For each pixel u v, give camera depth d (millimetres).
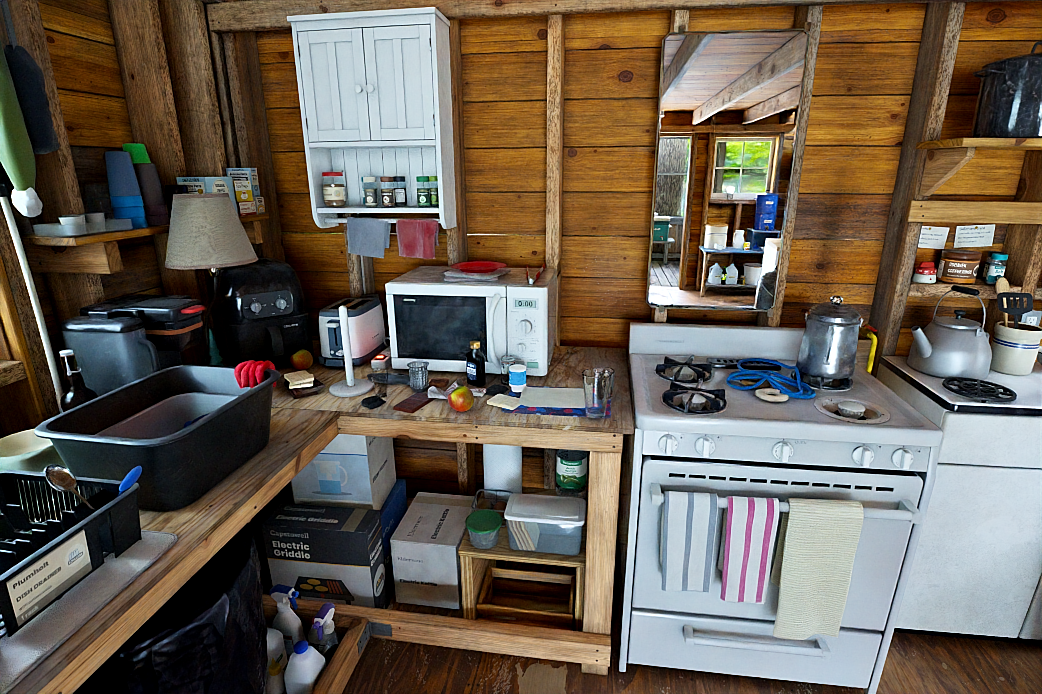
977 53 1743
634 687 1681
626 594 1608
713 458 1441
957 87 1781
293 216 2270
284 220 2281
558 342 2188
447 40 1814
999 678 1680
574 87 1959
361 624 1708
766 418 1441
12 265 1294
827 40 1798
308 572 1851
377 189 2023
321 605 1784
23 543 872
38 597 793
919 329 1699
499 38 1946
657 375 1746
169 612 1443
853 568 1469
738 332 1902
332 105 1805
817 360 1625
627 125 1974
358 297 2068
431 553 1931
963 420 1539
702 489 1463
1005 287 1786
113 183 1472
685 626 1603
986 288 1822
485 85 2002
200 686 1078
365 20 1709
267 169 2179
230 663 1142
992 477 1577
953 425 1548
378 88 1773
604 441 1468
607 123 1982
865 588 1483
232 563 1363
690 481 1461
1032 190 1772
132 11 1657
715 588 1554
